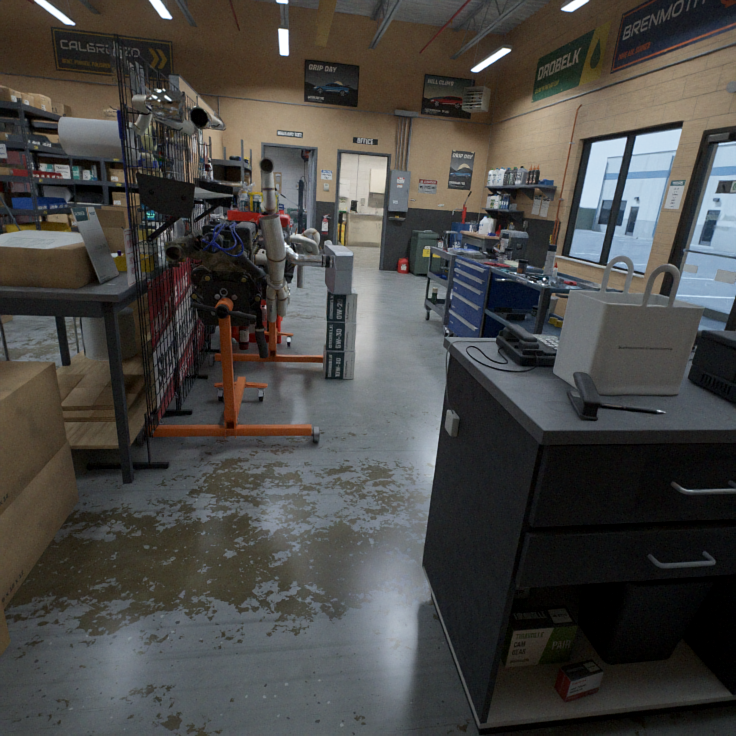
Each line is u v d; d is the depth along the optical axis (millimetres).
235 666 1443
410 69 8509
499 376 1190
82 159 8209
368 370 3999
